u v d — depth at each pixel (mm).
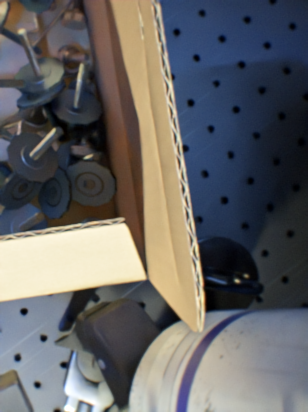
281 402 193
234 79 446
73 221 421
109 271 266
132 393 279
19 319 439
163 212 184
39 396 437
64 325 439
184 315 175
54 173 386
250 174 443
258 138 446
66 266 242
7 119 386
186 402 236
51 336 439
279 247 441
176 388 245
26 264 227
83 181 392
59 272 252
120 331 334
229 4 448
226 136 444
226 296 399
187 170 443
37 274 249
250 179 451
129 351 328
